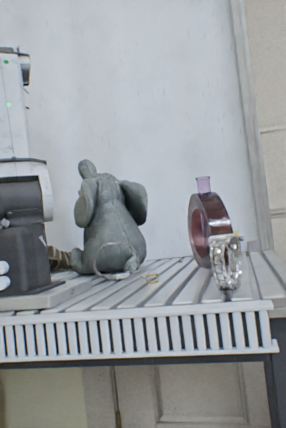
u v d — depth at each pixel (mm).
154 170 1085
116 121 1101
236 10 993
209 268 728
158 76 1090
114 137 1102
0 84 616
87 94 1138
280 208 1066
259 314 393
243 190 1015
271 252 906
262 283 504
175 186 1076
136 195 867
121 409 1169
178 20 1076
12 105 610
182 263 877
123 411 1167
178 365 1141
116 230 813
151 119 1090
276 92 1084
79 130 1150
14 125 599
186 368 1135
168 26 1086
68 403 1210
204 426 1107
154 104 1090
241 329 396
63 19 1163
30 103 1171
